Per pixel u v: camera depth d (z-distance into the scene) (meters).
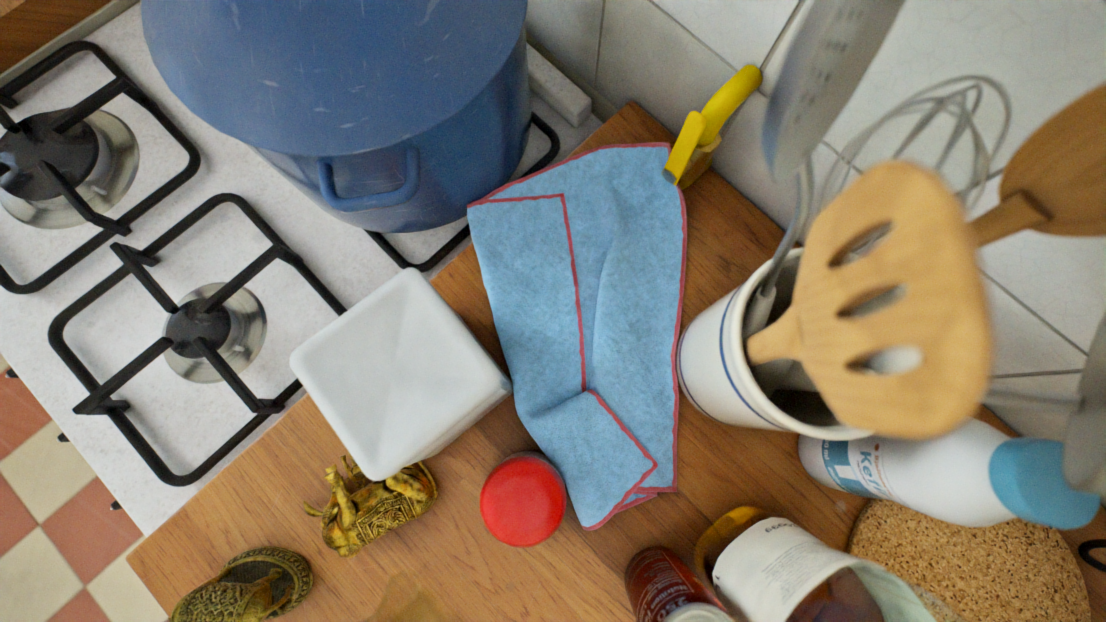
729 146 0.419
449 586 0.372
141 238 0.482
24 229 0.482
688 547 0.382
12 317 0.462
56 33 0.518
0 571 1.173
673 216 0.436
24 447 1.237
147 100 0.499
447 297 0.423
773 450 0.400
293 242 0.484
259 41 0.295
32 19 0.497
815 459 0.371
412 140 0.309
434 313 0.293
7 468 1.225
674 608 0.267
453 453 0.394
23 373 0.451
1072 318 0.298
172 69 0.300
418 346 0.289
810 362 0.188
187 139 0.492
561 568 0.377
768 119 0.159
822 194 0.244
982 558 0.375
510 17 0.314
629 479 0.379
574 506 0.373
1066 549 0.378
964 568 0.373
